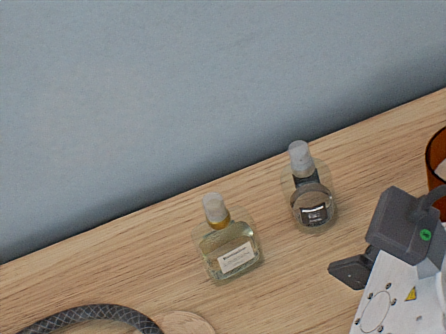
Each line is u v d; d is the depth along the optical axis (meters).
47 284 1.110
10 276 1.127
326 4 1.086
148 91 1.090
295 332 1.013
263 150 1.197
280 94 1.149
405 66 1.179
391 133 1.146
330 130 1.209
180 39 1.059
